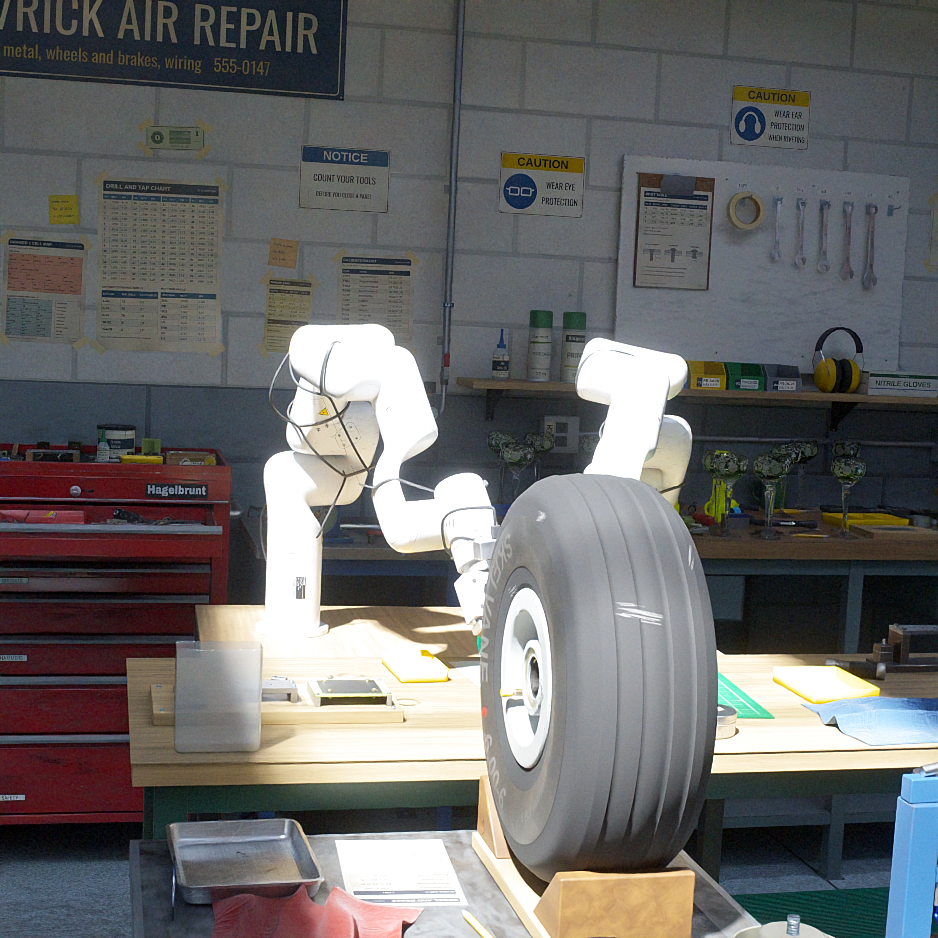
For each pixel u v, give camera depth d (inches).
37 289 158.96
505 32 167.15
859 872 159.62
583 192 170.92
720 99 173.49
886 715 83.88
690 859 71.03
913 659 99.97
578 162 170.42
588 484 61.72
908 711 84.23
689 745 56.63
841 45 176.06
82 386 161.13
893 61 177.73
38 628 143.76
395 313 167.69
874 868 161.00
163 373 162.85
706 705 56.79
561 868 59.70
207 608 111.30
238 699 80.27
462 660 95.95
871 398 172.93
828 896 151.79
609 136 171.00
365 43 163.91
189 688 79.25
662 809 57.12
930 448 184.18
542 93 168.78
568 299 172.03
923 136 179.58
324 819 168.89
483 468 171.96
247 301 164.03
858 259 178.07
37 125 157.29
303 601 103.22
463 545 85.30
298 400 99.80
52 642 143.61
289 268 164.68
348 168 164.79
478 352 170.33
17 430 160.09
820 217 176.44
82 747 145.92
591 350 95.11
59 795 145.87
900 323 180.16
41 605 143.67
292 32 161.90
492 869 67.25
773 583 181.42
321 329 94.28
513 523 64.94
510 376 171.52
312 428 99.95
